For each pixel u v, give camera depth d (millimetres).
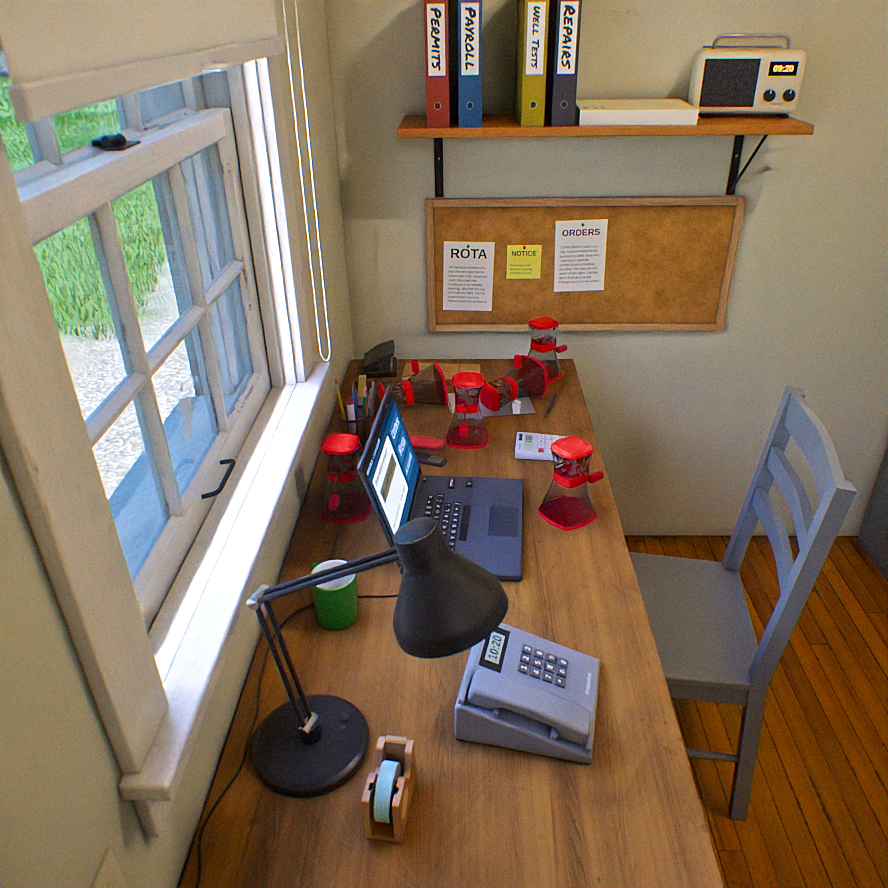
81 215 803
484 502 1600
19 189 741
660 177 2101
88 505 680
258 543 1118
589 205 2123
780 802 1816
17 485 599
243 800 1029
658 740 1102
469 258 2217
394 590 1393
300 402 1510
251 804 1023
